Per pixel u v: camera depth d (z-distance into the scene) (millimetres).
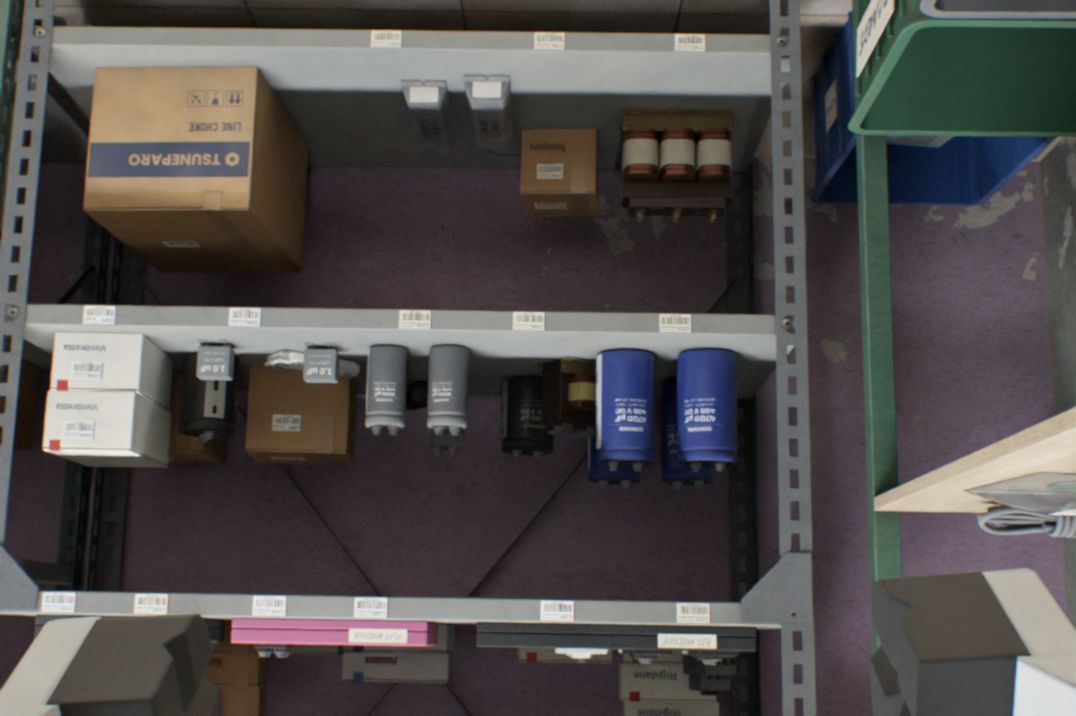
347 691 2017
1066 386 2045
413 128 1995
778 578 1586
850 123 1582
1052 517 1409
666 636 1621
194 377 1791
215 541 2063
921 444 2083
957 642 116
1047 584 2040
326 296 2138
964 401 2096
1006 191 2163
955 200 2078
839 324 2122
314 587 2048
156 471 2085
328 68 1790
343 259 2150
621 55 1736
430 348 1756
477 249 2152
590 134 1982
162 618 129
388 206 2167
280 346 1759
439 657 1857
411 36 1732
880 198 1609
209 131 1771
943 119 1605
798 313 1652
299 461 1967
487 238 2155
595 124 1968
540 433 1905
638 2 1870
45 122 1996
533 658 1851
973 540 2054
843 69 1913
